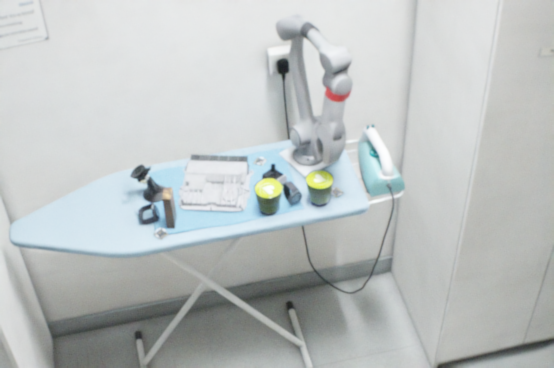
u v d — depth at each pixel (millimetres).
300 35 2500
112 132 2799
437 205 2851
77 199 2744
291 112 2883
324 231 3361
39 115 2687
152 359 3402
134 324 3522
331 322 3461
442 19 2445
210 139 2904
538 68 2209
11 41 2461
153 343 3453
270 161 2795
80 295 3360
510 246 2762
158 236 2602
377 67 2806
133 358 3412
